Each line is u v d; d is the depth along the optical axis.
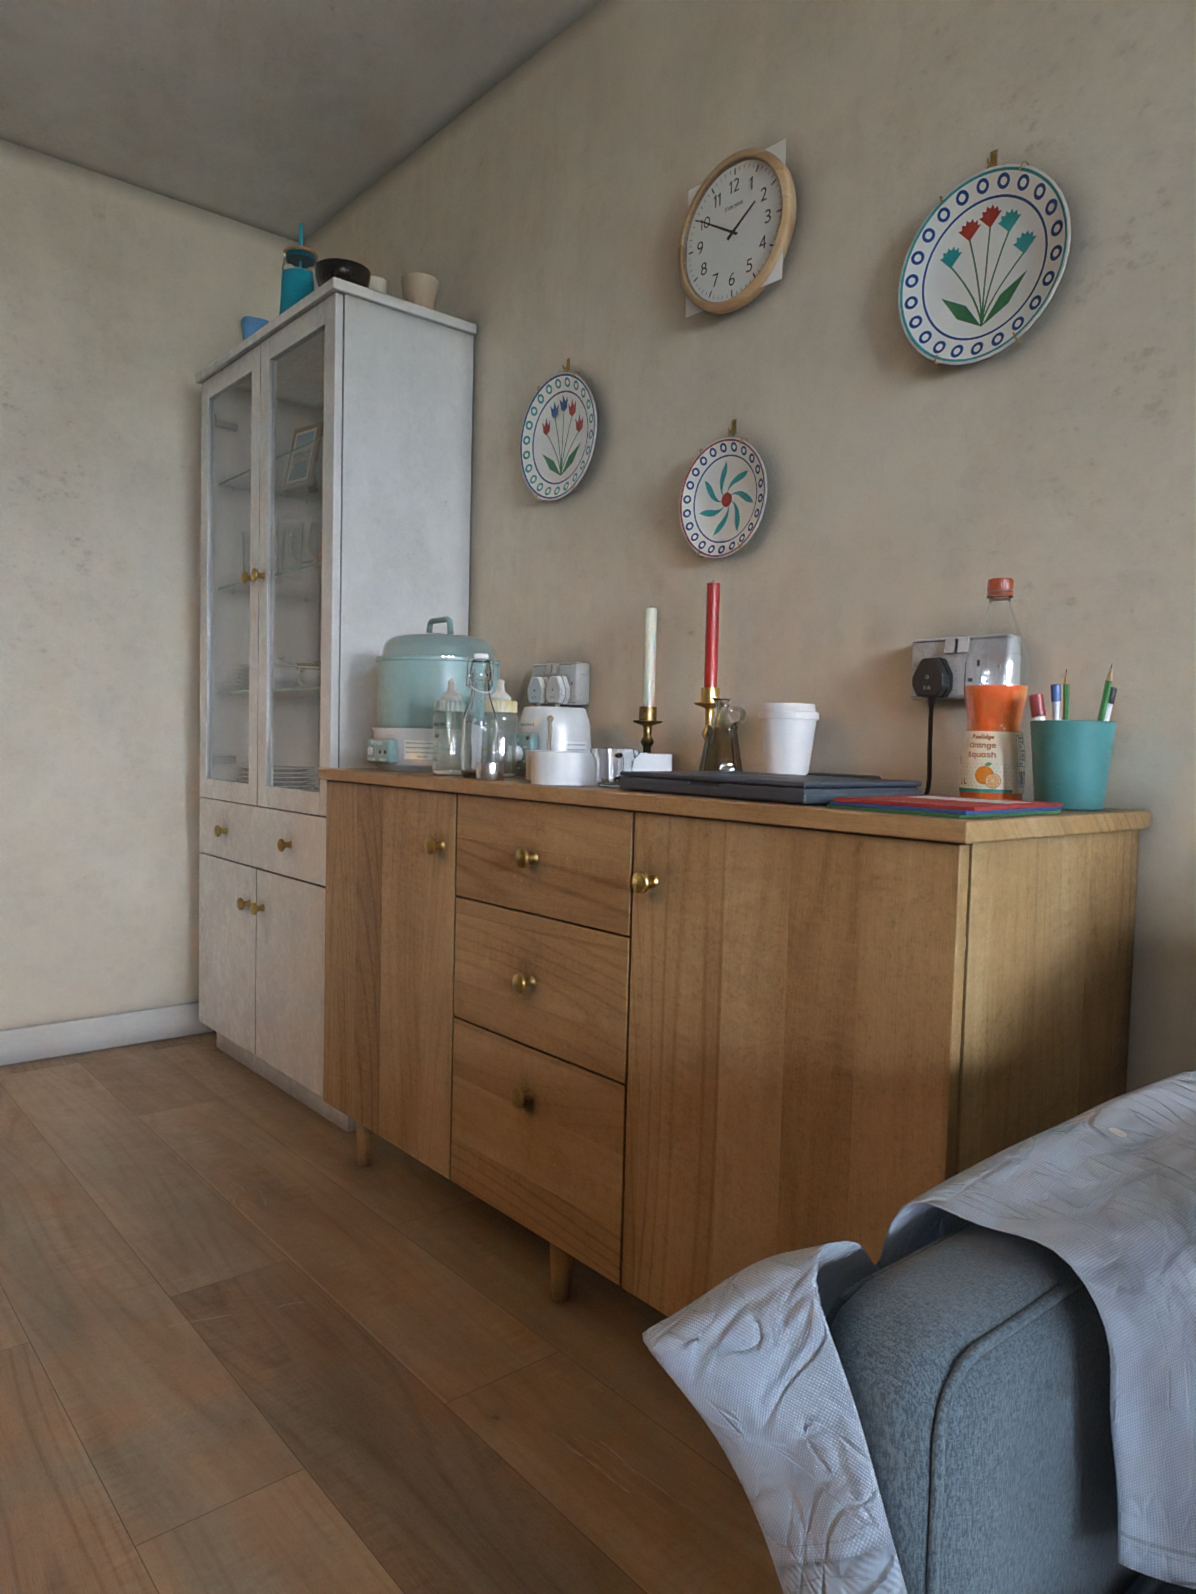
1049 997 1.146
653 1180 1.352
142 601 2.821
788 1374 0.500
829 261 1.619
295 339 2.292
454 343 2.329
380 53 2.190
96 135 2.520
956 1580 0.475
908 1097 1.060
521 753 1.882
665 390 1.900
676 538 1.884
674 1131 1.321
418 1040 1.800
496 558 2.315
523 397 2.229
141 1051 2.803
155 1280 1.641
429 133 2.476
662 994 1.334
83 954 2.776
